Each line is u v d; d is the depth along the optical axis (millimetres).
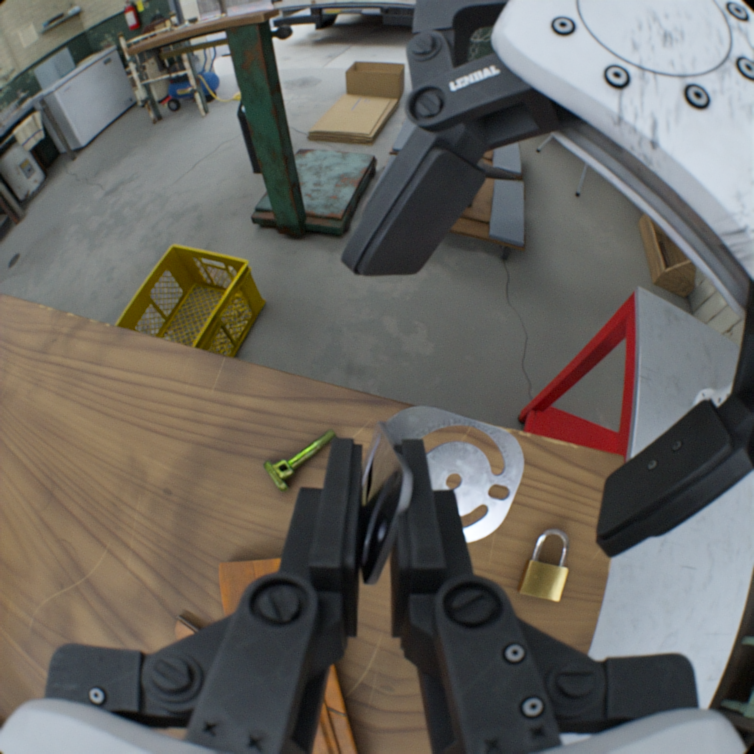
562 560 270
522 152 1911
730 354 498
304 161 1697
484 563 283
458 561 61
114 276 1556
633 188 74
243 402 348
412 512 63
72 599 254
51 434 332
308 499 77
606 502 76
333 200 1547
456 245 1550
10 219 2036
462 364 1312
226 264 1264
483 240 1565
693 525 381
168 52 807
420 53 66
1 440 326
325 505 65
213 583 277
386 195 77
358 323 1388
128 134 2328
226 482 316
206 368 364
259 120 1007
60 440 329
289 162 1200
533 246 1555
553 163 1877
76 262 1636
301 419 340
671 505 54
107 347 379
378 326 1381
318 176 1632
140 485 312
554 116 65
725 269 63
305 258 1530
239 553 289
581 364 787
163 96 2545
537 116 65
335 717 212
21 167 1809
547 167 1851
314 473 319
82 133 2231
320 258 1527
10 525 280
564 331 1365
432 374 1298
